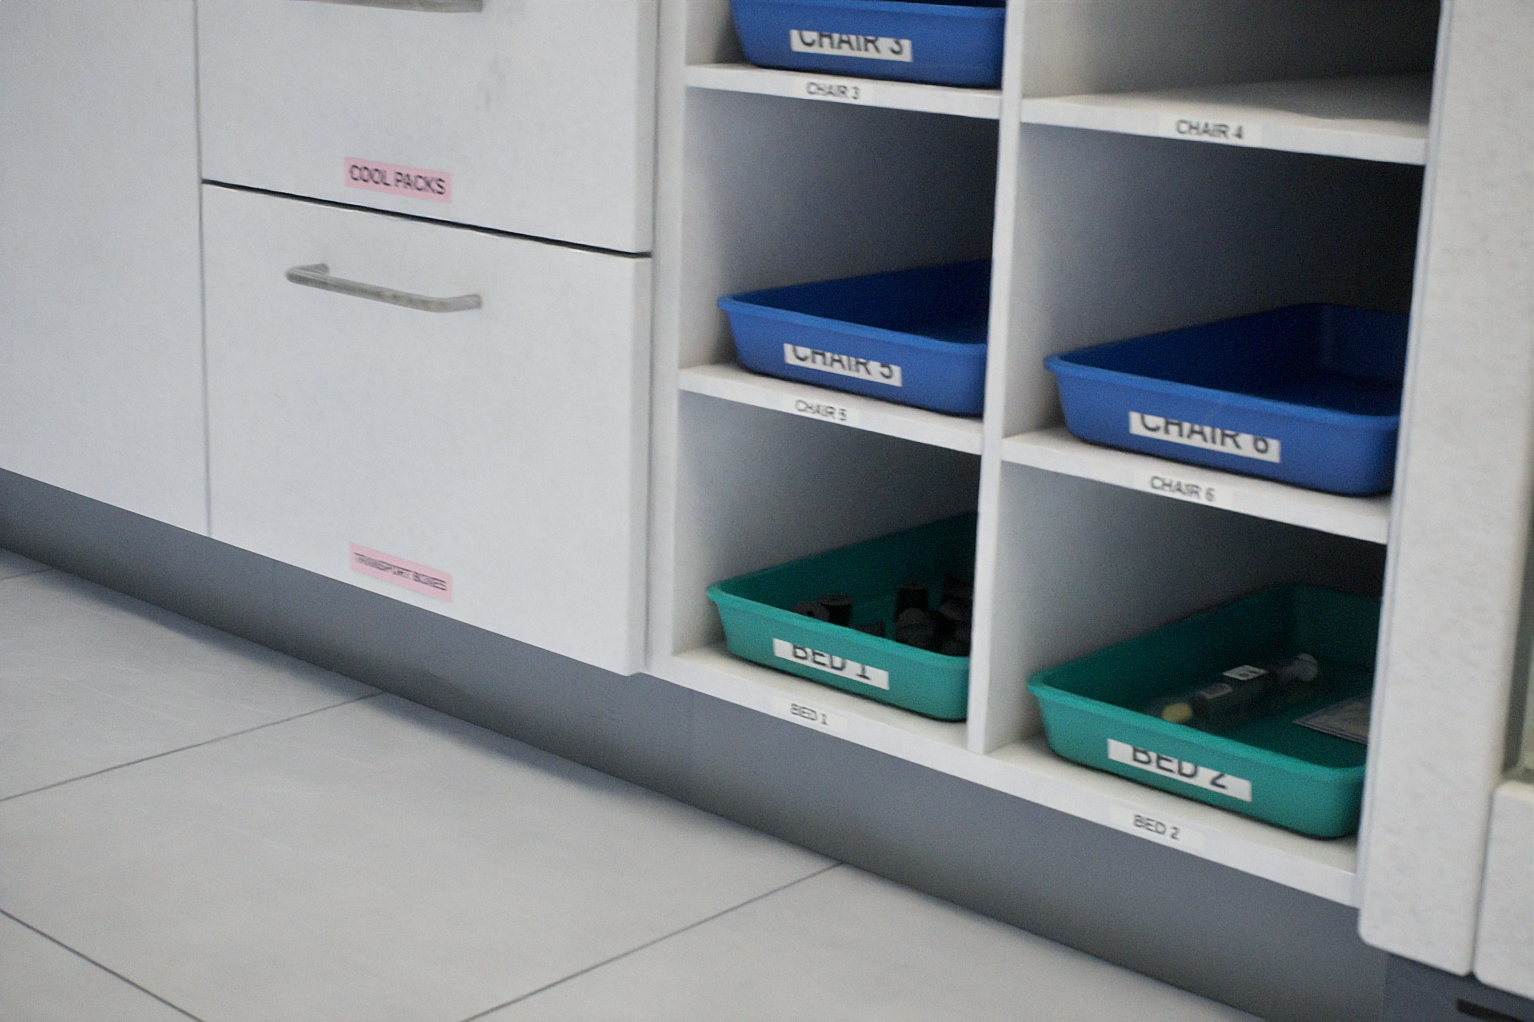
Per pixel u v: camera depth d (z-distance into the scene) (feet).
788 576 5.189
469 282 5.170
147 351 6.034
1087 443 4.345
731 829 5.140
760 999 4.361
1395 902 3.785
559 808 5.226
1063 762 4.490
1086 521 4.628
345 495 5.587
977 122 5.475
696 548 5.035
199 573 6.392
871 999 4.375
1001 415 4.354
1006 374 4.338
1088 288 4.482
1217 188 4.752
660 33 4.763
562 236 4.952
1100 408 4.278
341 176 5.403
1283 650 5.135
